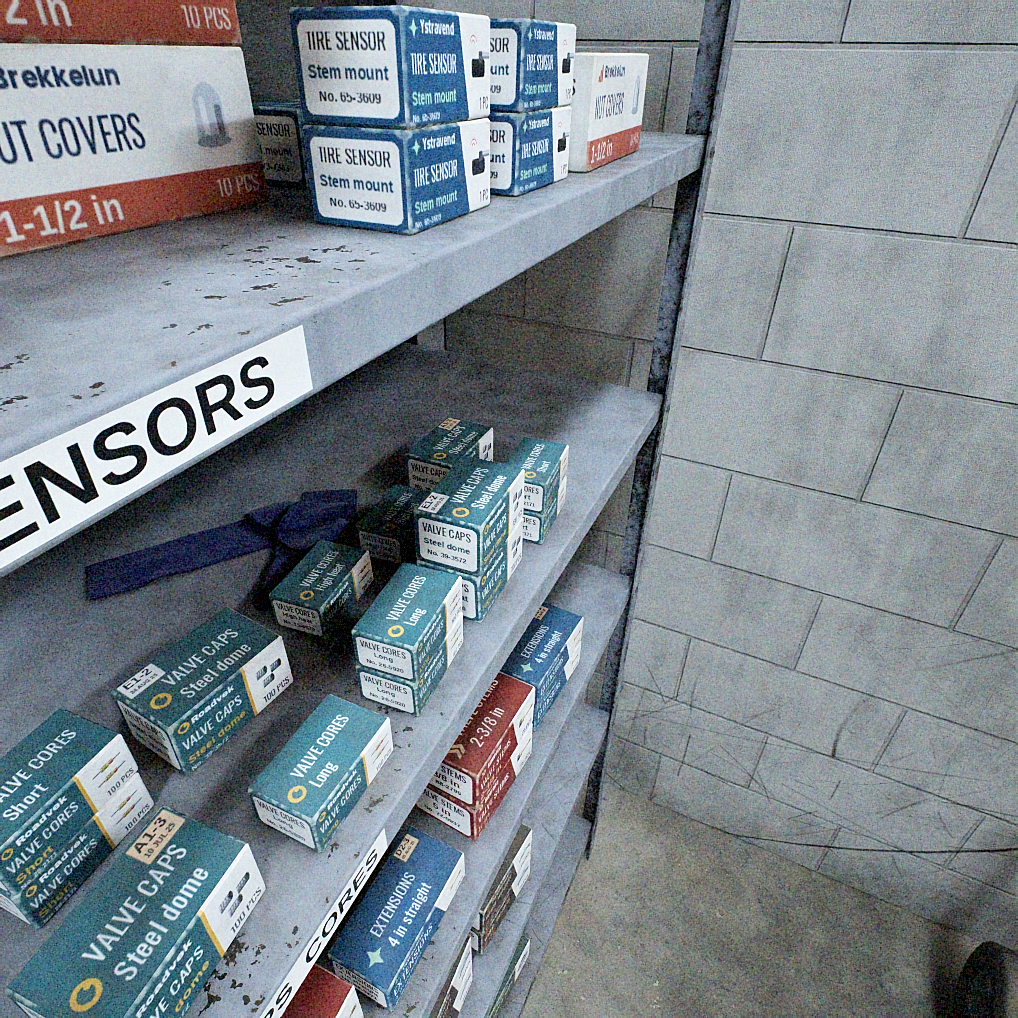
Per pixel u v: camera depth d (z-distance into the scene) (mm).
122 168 308
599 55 458
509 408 883
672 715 1520
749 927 1478
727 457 1135
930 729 1234
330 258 285
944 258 860
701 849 1621
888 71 791
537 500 613
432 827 754
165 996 306
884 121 816
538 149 419
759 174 903
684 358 1080
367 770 419
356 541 640
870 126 825
